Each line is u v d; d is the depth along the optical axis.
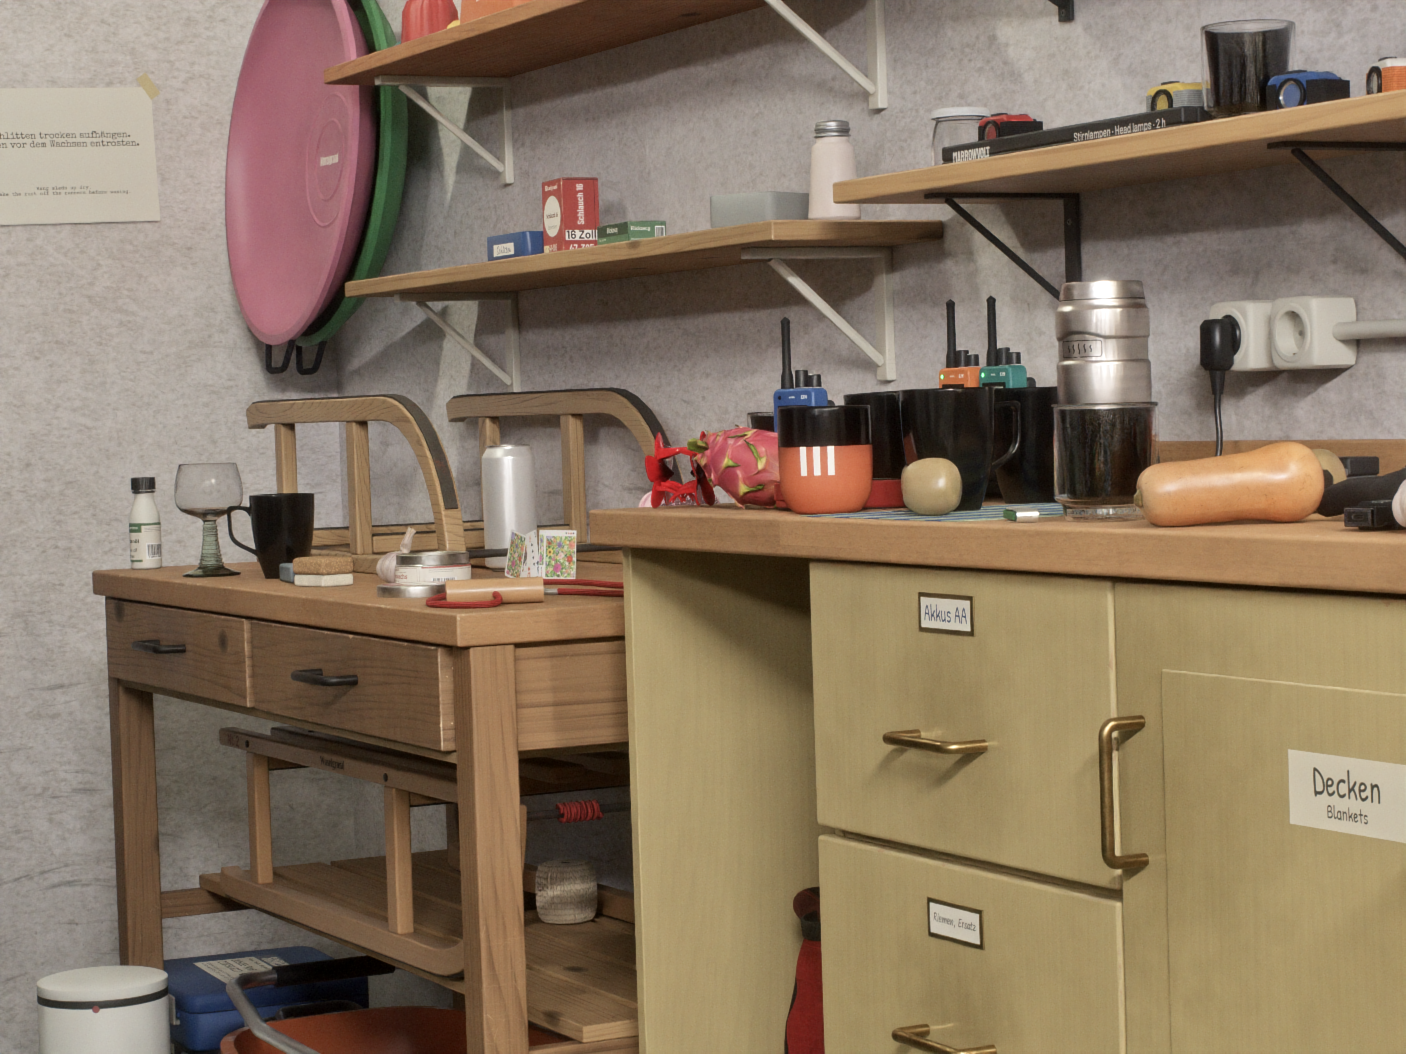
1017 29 3.121
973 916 2.405
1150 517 2.167
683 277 3.820
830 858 2.610
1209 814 2.120
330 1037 4.201
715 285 3.744
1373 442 2.623
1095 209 3.012
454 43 3.857
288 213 4.770
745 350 3.682
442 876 4.152
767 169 3.611
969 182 2.846
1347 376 2.681
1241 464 2.160
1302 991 2.037
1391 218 2.618
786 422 2.641
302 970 4.132
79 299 4.746
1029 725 2.323
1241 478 2.154
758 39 3.615
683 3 3.546
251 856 3.933
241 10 4.856
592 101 4.033
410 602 3.225
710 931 3.032
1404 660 1.932
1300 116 2.407
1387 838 1.951
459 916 3.816
